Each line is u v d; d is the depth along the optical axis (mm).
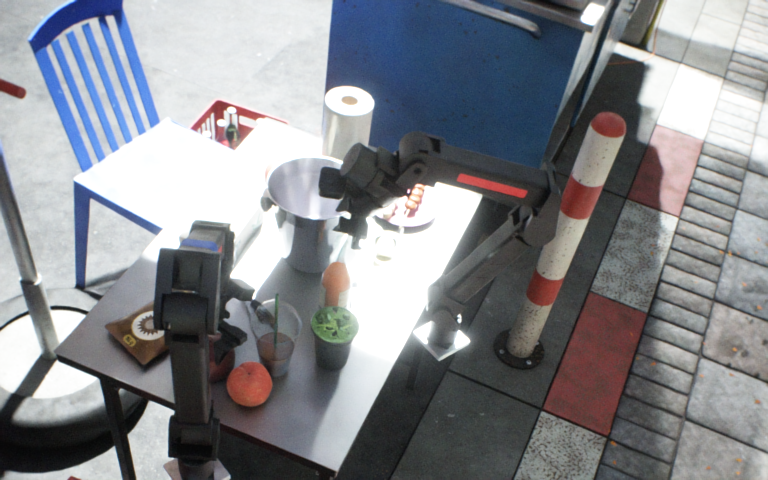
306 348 1651
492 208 3136
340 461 1494
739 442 2581
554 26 2316
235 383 1493
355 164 1330
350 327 1561
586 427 2534
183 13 3723
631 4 3136
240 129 3080
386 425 2443
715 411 2642
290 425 1530
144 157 2419
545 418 2534
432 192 2009
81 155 2315
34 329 2200
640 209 3244
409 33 2514
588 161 2070
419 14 2458
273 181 1684
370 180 1351
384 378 1628
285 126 2100
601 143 2019
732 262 3117
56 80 2183
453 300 1571
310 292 1749
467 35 2441
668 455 2508
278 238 1737
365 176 1345
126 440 1906
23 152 3000
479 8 2224
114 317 1639
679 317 2892
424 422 2466
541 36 2352
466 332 2729
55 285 2622
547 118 2521
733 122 3735
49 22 2118
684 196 3333
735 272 3083
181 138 2495
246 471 2285
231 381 1497
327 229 1633
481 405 2534
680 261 3085
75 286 2630
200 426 1317
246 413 1534
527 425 2508
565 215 2211
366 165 1337
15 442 2177
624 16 3250
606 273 2985
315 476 2303
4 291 2580
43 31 2109
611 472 2442
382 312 1738
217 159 2446
